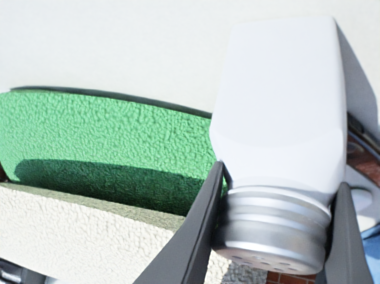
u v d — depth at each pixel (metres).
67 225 0.180
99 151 0.205
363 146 0.144
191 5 0.108
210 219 0.097
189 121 0.182
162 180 0.207
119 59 0.156
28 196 0.186
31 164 0.231
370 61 0.100
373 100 0.122
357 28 0.087
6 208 0.192
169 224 0.168
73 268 0.209
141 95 0.188
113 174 0.216
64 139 0.204
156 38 0.134
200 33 0.123
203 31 0.122
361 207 0.227
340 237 0.085
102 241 0.176
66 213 0.179
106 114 0.186
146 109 0.183
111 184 0.224
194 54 0.139
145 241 0.168
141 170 0.206
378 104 0.123
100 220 0.173
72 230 0.180
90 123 0.189
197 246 0.088
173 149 0.189
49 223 0.184
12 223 0.194
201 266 0.102
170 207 0.228
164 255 0.088
